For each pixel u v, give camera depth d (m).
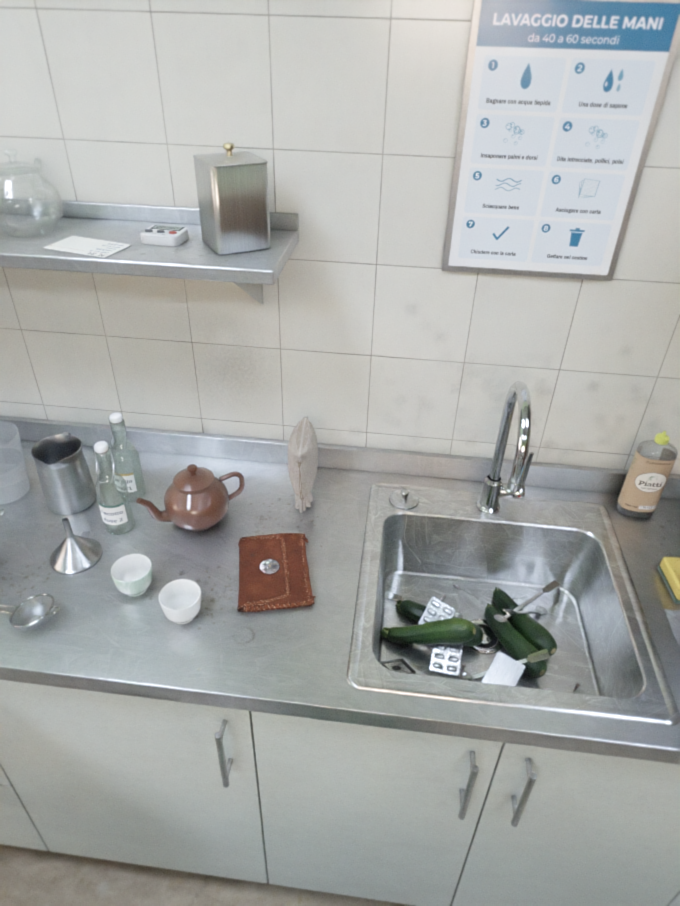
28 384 1.505
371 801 1.199
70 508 1.348
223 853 1.419
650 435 1.382
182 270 1.038
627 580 1.232
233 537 1.312
